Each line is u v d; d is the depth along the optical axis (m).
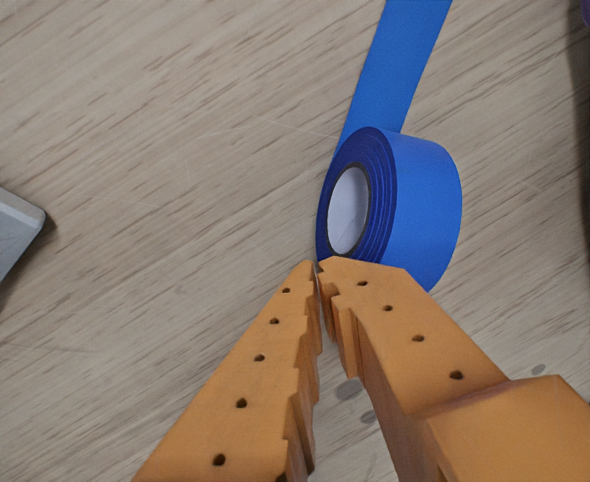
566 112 0.162
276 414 0.073
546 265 0.198
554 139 0.167
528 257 0.193
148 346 0.171
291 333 0.089
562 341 0.227
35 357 0.162
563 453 0.050
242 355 0.086
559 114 0.162
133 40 0.121
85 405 0.178
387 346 0.081
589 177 0.179
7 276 0.145
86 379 0.172
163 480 0.066
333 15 0.129
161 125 0.133
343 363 0.103
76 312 0.157
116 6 0.116
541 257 0.195
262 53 0.130
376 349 0.081
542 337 0.222
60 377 0.168
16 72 0.118
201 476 0.065
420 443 0.062
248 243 0.159
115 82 0.125
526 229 0.185
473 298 0.198
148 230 0.148
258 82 0.133
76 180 0.135
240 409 0.075
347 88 0.140
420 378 0.074
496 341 0.216
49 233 0.141
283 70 0.133
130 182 0.139
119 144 0.133
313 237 0.164
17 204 0.129
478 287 0.195
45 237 0.141
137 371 0.175
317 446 0.223
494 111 0.156
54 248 0.144
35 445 0.182
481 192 0.171
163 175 0.140
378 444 0.234
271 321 0.094
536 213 0.182
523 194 0.176
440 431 0.054
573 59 0.153
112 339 0.165
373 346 0.082
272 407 0.074
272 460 0.066
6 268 0.133
